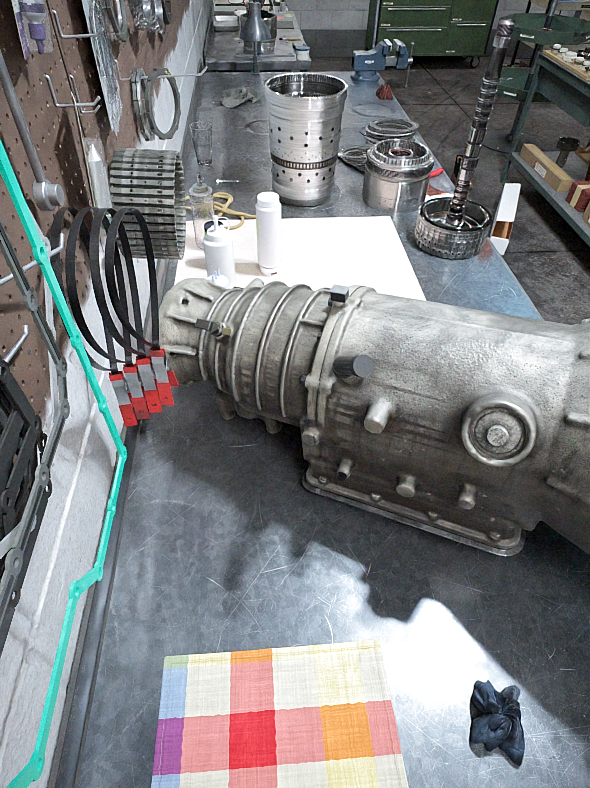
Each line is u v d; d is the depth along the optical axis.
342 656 0.787
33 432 0.390
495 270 1.551
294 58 3.239
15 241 0.536
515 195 3.392
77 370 0.781
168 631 0.810
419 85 5.850
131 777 0.680
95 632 0.777
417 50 6.139
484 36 6.081
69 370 0.749
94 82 0.833
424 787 0.676
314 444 0.850
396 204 1.776
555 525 0.742
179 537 0.924
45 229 0.614
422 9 5.806
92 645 0.761
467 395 0.716
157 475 1.017
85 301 0.745
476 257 1.602
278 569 0.884
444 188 1.945
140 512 0.959
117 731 0.716
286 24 3.910
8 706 0.538
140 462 1.039
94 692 0.750
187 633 0.809
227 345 0.900
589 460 0.643
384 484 0.870
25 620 0.585
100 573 0.420
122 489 0.955
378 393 0.766
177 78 2.009
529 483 0.719
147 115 1.097
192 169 2.041
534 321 0.769
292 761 0.693
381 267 1.552
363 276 1.517
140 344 0.755
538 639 0.808
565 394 0.672
